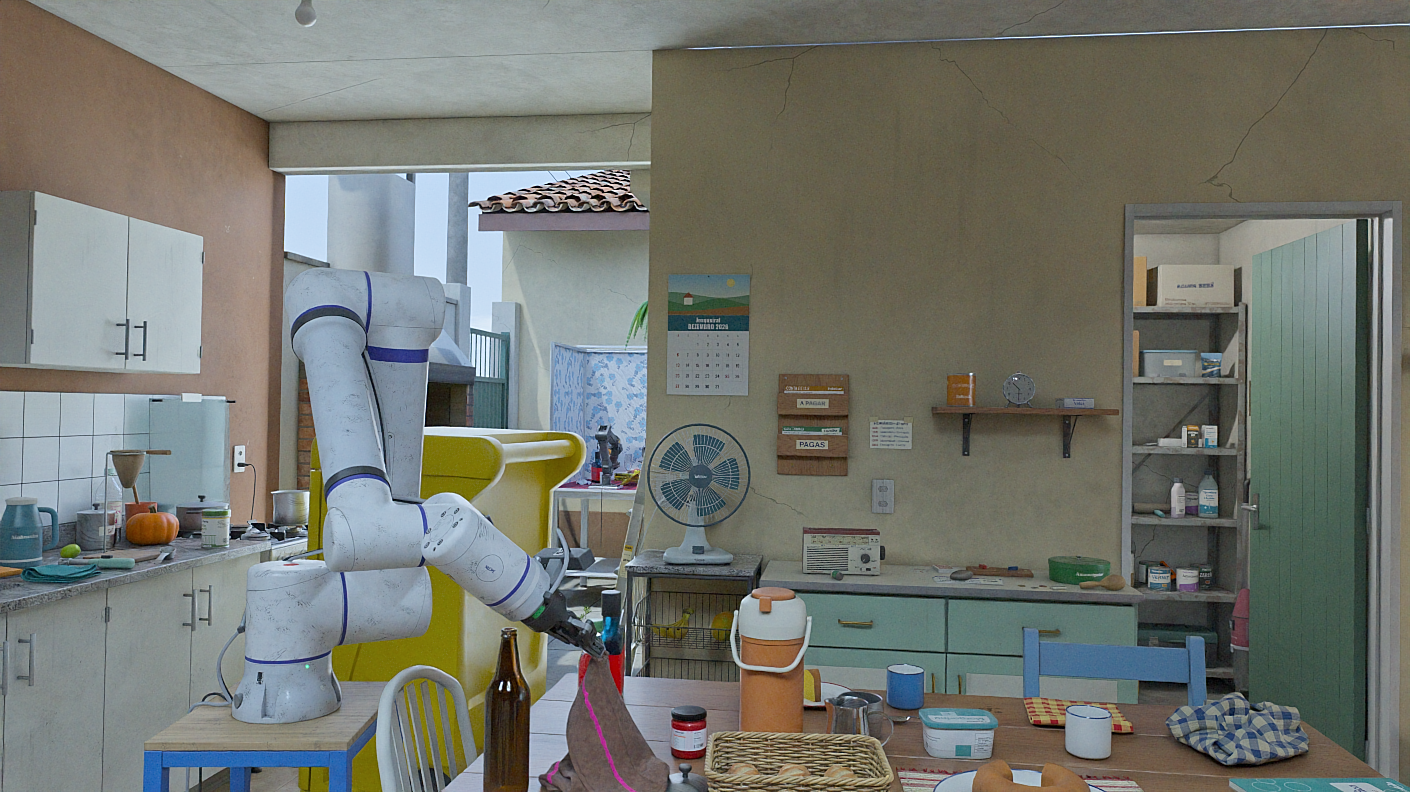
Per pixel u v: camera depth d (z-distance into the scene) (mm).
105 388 3642
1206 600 4966
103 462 3627
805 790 1464
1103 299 3400
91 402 3565
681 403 3594
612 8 3258
